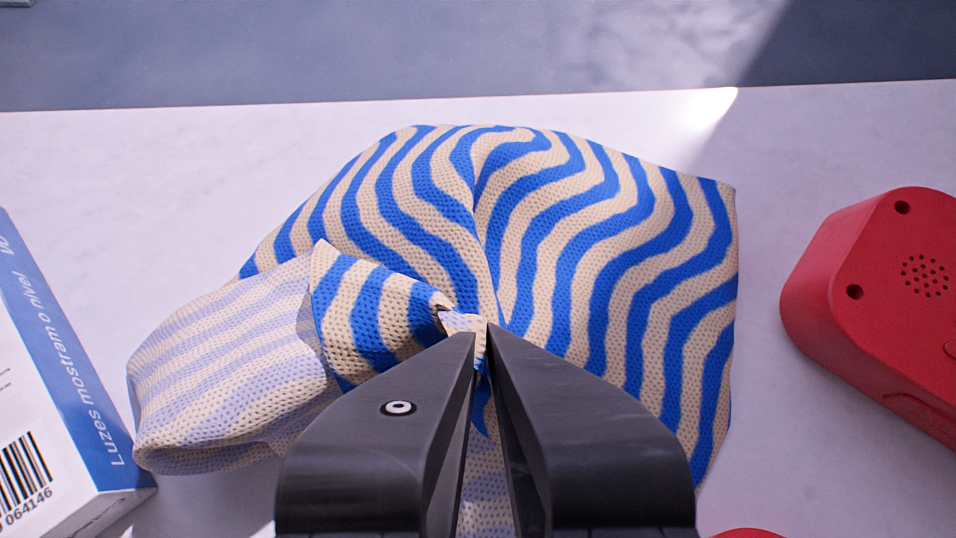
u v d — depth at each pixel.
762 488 0.175
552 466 0.069
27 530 0.148
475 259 0.160
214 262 0.207
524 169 0.185
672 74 0.236
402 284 0.141
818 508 0.173
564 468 0.069
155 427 0.138
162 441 0.136
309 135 0.227
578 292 0.181
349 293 0.142
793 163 0.218
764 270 0.202
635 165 0.215
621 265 0.186
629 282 0.185
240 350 0.156
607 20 0.248
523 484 0.106
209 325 0.171
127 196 0.219
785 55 0.239
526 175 0.186
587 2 0.252
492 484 0.158
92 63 0.245
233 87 0.239
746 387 0.187
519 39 0.245
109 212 0.216
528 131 0.208
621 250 0.187
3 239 0.197
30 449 0.156
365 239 0.177
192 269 0.207
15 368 0.164
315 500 0.068
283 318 0.168
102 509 0.160
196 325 0.173
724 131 0.224
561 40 0.244
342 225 0.182
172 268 0.207
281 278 0.183
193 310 0.181
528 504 0.103
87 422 0.167
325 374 0.141
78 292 0.204
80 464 0.154
